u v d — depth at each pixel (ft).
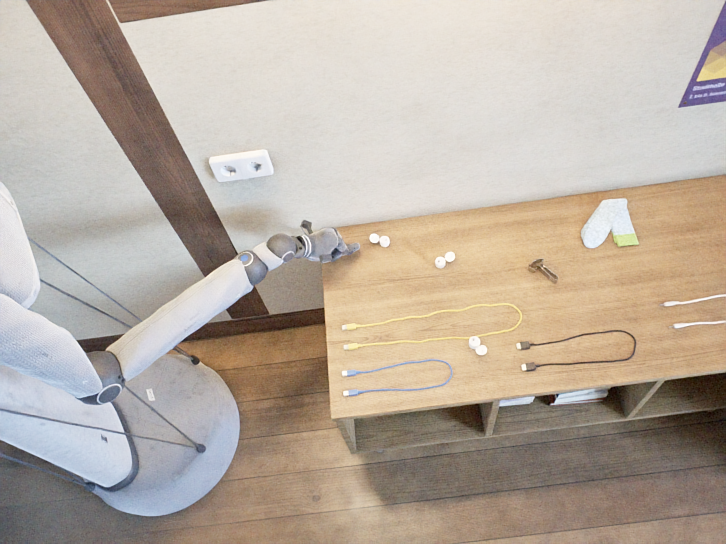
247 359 7.508
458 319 5.251
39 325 3.563
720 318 4.996
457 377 4.963
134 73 4.187
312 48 4.156
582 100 4.803
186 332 4.488
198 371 6.846
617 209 5.595
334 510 6.422
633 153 5.411
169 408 6.623
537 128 5.027
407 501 6.393
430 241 5.730
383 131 4.893
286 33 4.036
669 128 5.174
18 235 3.781
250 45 4.089
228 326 7.490
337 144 4.971
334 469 6.658
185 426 6.490
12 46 3.925
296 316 7.432
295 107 4.592
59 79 4.177
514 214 5.797
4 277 3.454
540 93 4.699
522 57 4.387
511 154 5.272
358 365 5.115
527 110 4.841
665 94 4.830
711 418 6.521
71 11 3.752
